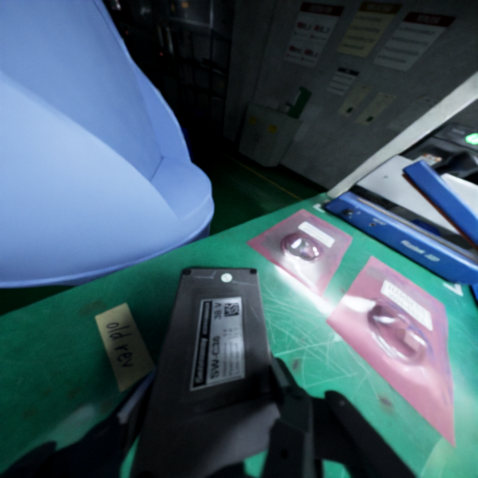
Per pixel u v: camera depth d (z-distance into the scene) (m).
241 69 1.904
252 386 0.078
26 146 0.063
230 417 0.069
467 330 0.202
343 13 1.268
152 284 0.136
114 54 0.137
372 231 0.308
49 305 0.107
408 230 0.268
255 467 0.083
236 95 2.168
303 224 0.267
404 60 1.210
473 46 1.009
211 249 0.182
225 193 1.601
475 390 0.147
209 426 0.066
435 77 1.168
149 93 0.198
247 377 0.080
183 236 0.224
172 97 3.054
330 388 0.117
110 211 0.104
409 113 1.356
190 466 0.058
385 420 0.112
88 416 0.080
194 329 0.089
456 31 1.016
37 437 0.072
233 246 0.195
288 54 1.661
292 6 1.432
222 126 2.925
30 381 0.083
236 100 2.217
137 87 0.183
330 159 2.033
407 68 1.223
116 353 0.099
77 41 0.098
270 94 2.038
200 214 0.228
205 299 0.103
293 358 0.125
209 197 0.241
